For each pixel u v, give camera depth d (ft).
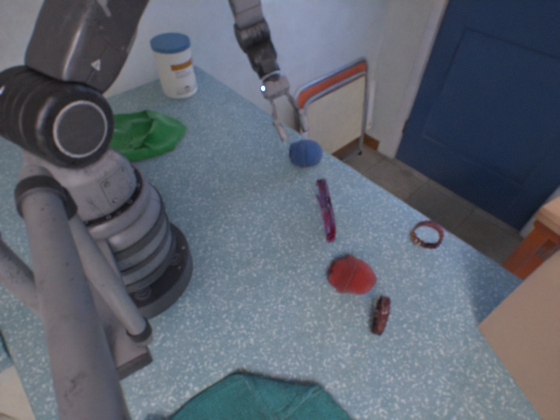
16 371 1.920
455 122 6.102
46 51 1.225
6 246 0.743
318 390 1.721
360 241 2.378
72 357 0.382
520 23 4.742
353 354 1.882
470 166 6.289
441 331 1.976
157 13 3.420
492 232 6.227
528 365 1.701
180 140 3.064
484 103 5.593
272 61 1.990
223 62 4.257
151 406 1.703
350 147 7.733
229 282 2.153
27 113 1.170
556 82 4.780
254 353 1.875
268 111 5.312
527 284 1.600
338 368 1.833
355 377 1.806
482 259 2.301
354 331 1.965
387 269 2.236
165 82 3.391
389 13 5.956
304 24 4.809
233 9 2.027
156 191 1.867
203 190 2.668
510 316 1.740
